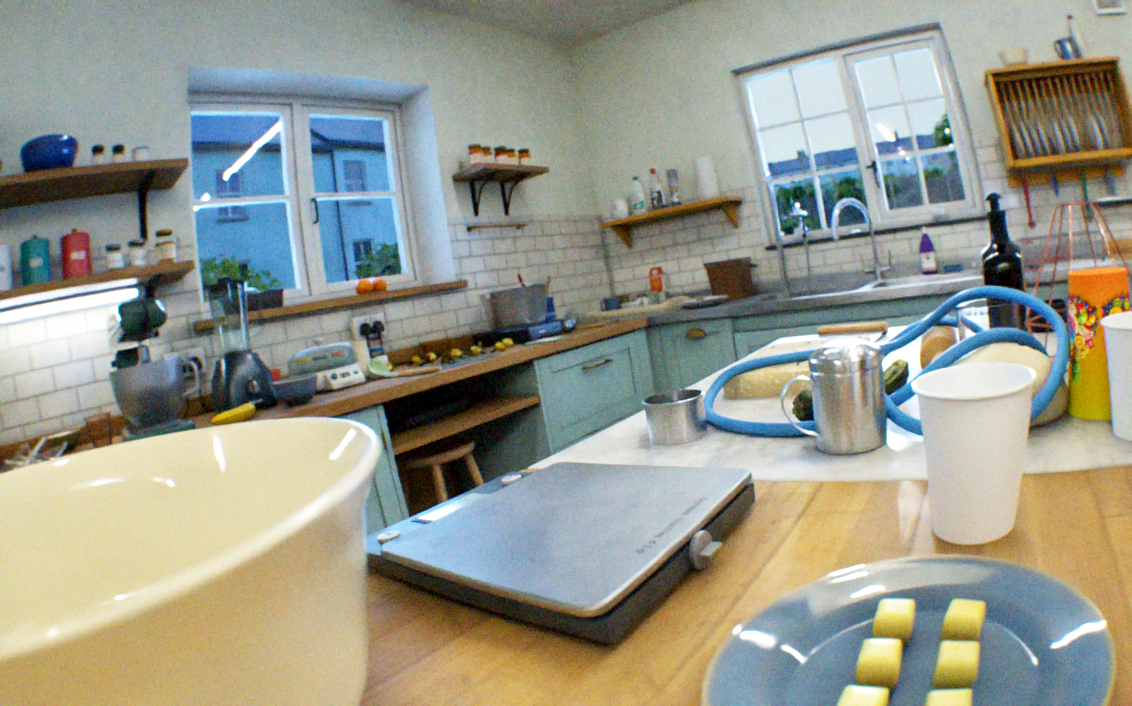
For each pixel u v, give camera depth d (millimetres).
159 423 1172
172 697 81
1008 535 268
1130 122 1607
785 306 2401
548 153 3269
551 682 246
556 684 244
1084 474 296
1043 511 276
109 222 1443
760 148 3019
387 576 387
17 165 1137
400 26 2463
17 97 1098
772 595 289
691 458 561
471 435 2435
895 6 2342
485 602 311
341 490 137
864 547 313
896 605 211
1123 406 315
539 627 300
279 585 111
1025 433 261
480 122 2861
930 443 292
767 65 2888
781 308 2413
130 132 1487
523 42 3165
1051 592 181
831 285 2835
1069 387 410
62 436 1163
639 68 3267
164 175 1481
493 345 2572
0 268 1018
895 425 521
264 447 271
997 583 209
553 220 3258
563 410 2274
